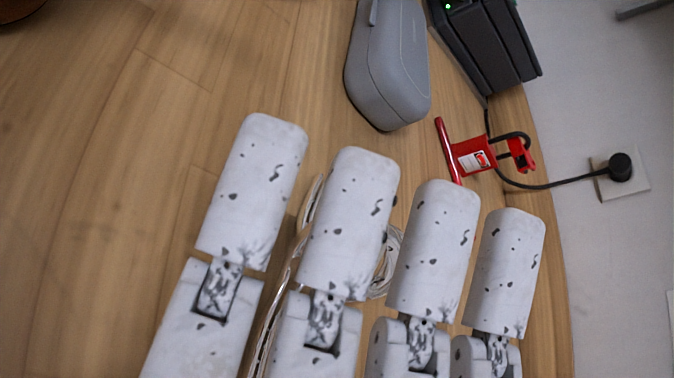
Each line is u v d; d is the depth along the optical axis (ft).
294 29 0.698
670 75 1.366
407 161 0.941
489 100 2.122
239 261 0.194
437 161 1.122
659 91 1.401
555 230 1.570
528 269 0.228
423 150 1.051
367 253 0.209
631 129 1.479
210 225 0.197
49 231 0.289
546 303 1.471
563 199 1.649
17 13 0.263
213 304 0.190
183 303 0.176
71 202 0.314
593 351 1.272
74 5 0.347
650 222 1.284
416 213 0.236
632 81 1.532
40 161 0.295
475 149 1.166
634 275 1.265
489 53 1.645
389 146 0.882
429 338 0.212
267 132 0.211
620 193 1.410
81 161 0.331
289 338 0.184
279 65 0.632
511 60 1.690
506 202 1.815
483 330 0.218
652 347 1.084
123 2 0.405
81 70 0.347
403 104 0.747
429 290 0.212
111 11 0.389
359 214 0.212
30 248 0.270
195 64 0.484
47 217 0.291
